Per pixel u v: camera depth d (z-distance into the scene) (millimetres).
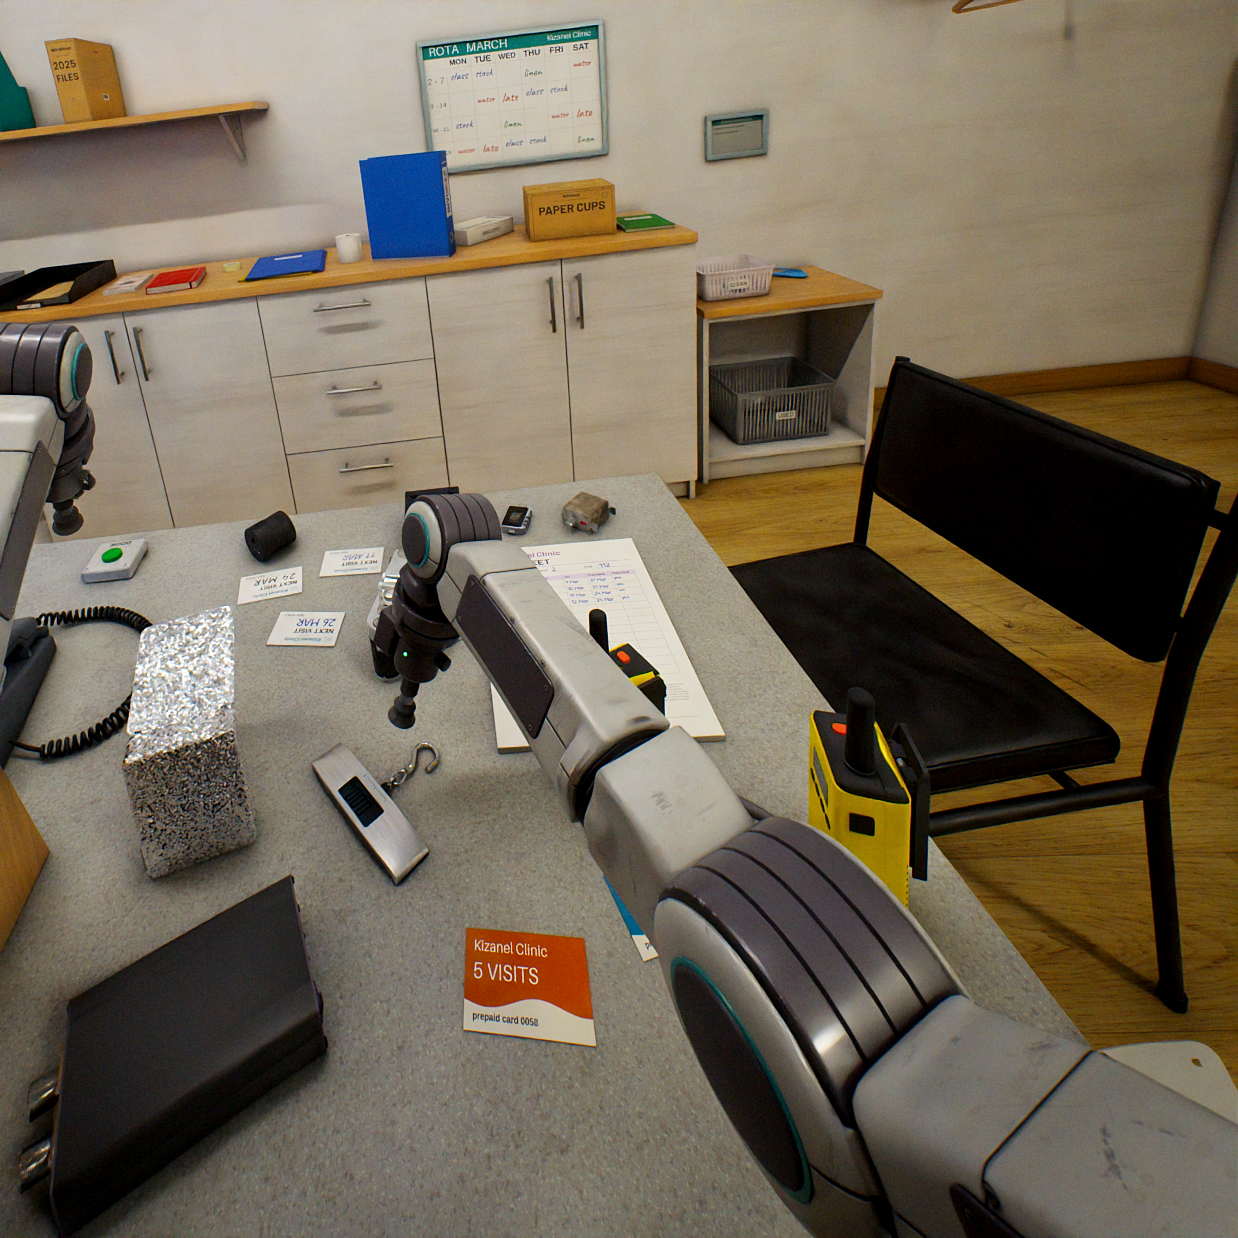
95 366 2046
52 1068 480
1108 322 2583
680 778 347
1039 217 2472
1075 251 2508
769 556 1929
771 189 2423
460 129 2336
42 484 452
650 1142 416
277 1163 425
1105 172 2435
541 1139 421
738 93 2333
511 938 508
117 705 757
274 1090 453
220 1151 433
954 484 1106
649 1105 428
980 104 2362
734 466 2313
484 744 657
